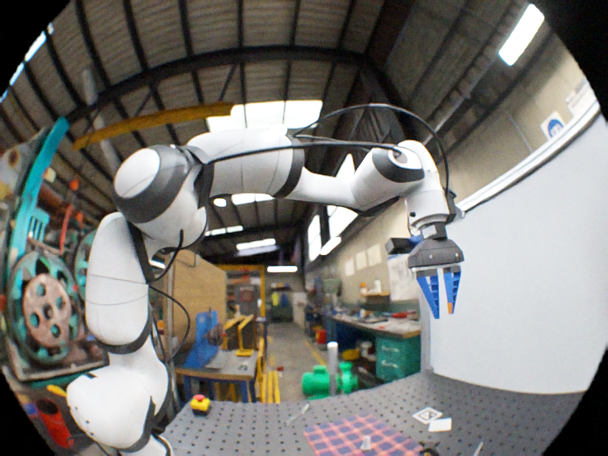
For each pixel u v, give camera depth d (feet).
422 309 3.210
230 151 0.860
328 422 1.843
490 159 3.453
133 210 0.580
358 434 1.480
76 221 9.956
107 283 0.594
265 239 51.607
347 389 5.674
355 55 10.269
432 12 3.451
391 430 1.407
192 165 0.751
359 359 8.630
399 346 4.411
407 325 5.090
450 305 0.968
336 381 3.829
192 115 6.542
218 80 11.060
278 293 32.293
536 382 0.629
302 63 11.298
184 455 0.905
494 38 1.741
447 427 1.069
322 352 12.717
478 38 2.372
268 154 0.894
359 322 7.025
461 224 2.528
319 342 14.716
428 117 6.359
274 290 32.355
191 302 4.761
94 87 5.910
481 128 3.488
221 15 6.259
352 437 1.441
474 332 2.023
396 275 8.297
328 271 19.559
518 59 1.405
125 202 0.558
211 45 8.164
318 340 14.820
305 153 22.286
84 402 0.234
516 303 1.403
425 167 1.084
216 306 7.192
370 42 9.025
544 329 0.849
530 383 0.720
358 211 1.417
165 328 3.203
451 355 2.361
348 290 14.208
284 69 11.600
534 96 1.378
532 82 1.216
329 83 12.846
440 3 2.728
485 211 2.041
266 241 53.544
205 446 1.163
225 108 6.926
